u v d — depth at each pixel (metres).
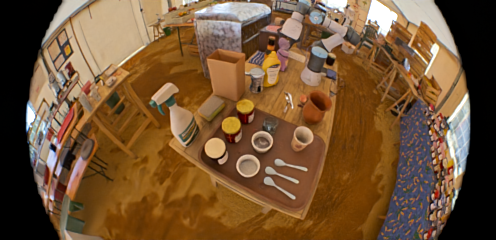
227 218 0.990
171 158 1.274
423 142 0.600
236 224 0.963
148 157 1.257
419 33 0.838
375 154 1.278
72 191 0.432
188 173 1.201
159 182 1.121
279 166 0.500
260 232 0.923
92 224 0.582
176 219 0.940
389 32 1.835
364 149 1.329
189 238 0.852
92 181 0.938
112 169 1.108
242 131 0.582
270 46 0.648
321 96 0.548
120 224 0.762
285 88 0.738
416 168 0.582
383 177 1.093
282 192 0.445
